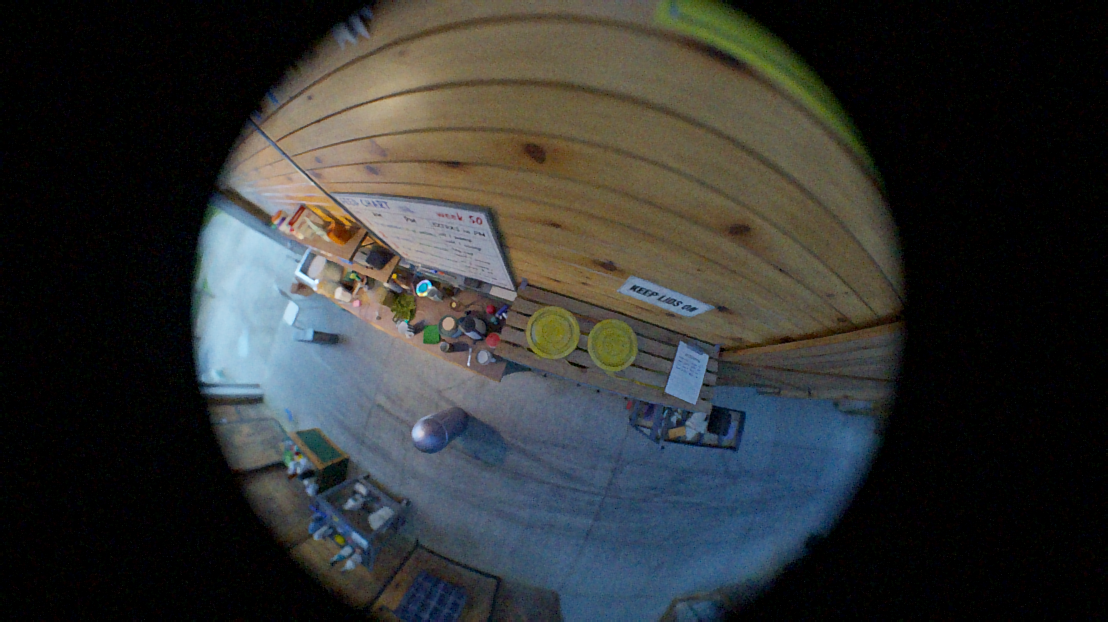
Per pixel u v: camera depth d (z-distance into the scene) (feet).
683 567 4.524
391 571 3.132
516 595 3.950
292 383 6.473
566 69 0.541
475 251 2.585
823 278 0.831
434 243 2.710
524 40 0.444
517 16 0.352
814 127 0.290
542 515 5.674
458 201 1.678
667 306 2.348
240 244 9.819
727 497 5.546
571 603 4.141
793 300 1.203
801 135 0.351
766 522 4.751
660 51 0.372
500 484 6.028
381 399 6.728
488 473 6.142
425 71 0.576
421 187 1.569
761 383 3.887
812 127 0.296
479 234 2.114
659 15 0.253
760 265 1.110
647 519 5.528
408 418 6.590
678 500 5.719
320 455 4.726
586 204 1.323
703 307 2.019
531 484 6.068
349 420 6.314
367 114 0.803
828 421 6.094
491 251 2.448
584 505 5.815
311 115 0.710
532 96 0.692
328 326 7.525
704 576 4.162
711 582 3.945
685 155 0.735
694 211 1.018
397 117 0.850
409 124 0.908
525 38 0.435
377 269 3.834
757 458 5.997
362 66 0.479
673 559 4.745
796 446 5.923
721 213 0.932
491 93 0.700
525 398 7.025
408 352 7.363
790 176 0.520
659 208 1.123
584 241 1.753
